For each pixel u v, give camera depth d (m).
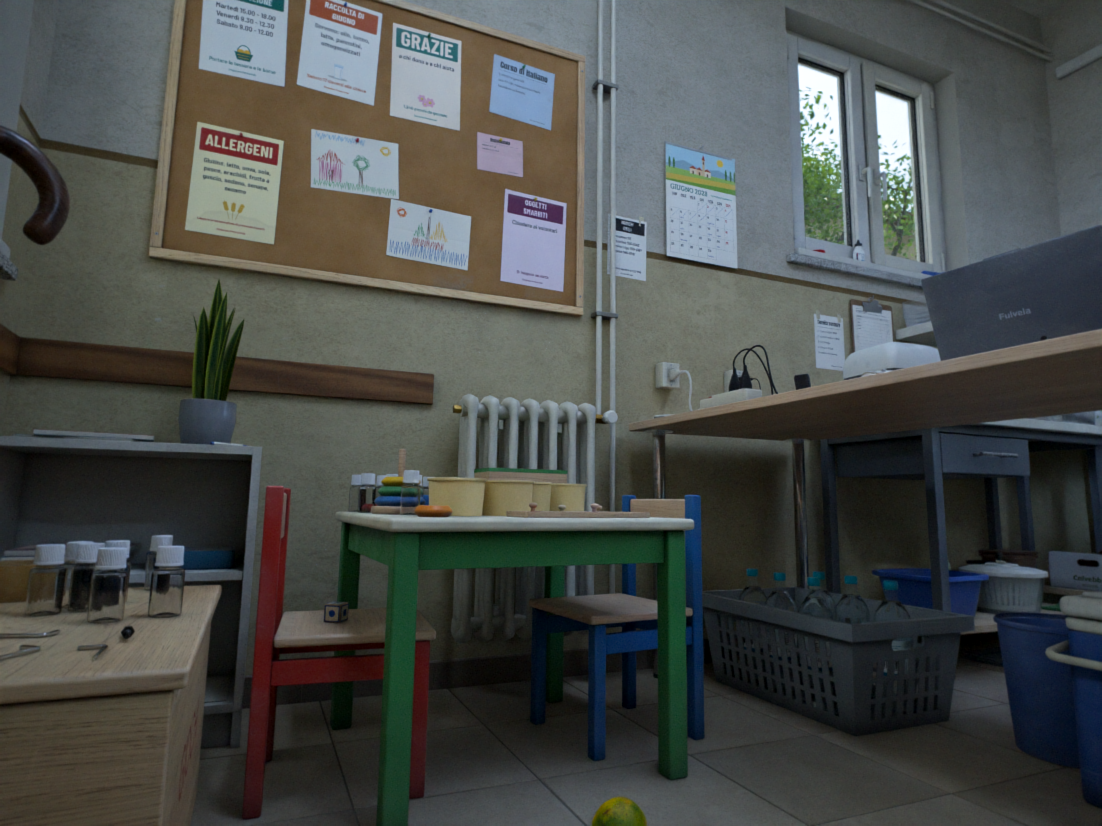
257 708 1.105
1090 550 3.097
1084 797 1.189
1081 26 3.292
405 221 1.964
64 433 1.386
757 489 2.374
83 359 1.603
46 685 0.553
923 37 3.065
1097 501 3.023
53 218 0.622
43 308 1.595
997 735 1.534
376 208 1.935
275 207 1.823
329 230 1.874
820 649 1.594
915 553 2.646
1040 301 1.249
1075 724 1.347
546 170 2.176
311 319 1.837
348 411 1.847
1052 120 3.386
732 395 1.750
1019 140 3.268
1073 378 1.180
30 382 1.567
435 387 1.953
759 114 2.599
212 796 1.164
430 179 2.012
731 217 2.465
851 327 2.657
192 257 1.719
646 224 2.320
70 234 1.635
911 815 1.130
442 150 2.039
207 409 1.525
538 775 1.274
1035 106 3.358
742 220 2.499
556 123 2.213
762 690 1.788
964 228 3.026
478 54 2.128
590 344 2.176
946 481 2.767
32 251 1.600
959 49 3.163
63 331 1.605
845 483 2.544
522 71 2.184
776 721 1.612
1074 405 1.485
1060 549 3.010
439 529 1.110
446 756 1.361
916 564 2.641
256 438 1.746
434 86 2.053
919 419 1.758
